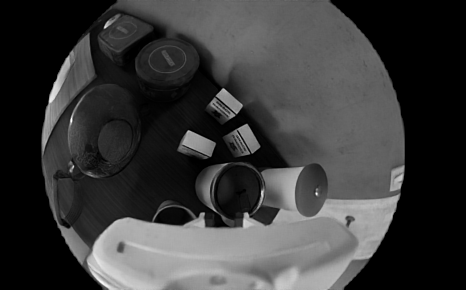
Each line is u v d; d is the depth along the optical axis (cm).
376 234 27.8
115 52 21.6
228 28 22.9
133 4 23.1
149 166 28.4
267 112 35.1
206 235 10.3
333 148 28.0
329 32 12.0
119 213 24.3
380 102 12.2
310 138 31.3
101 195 23.2
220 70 33.9
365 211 28.1
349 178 29.2
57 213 8.1
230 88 36.9
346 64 14.0
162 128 30.3
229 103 28.5
